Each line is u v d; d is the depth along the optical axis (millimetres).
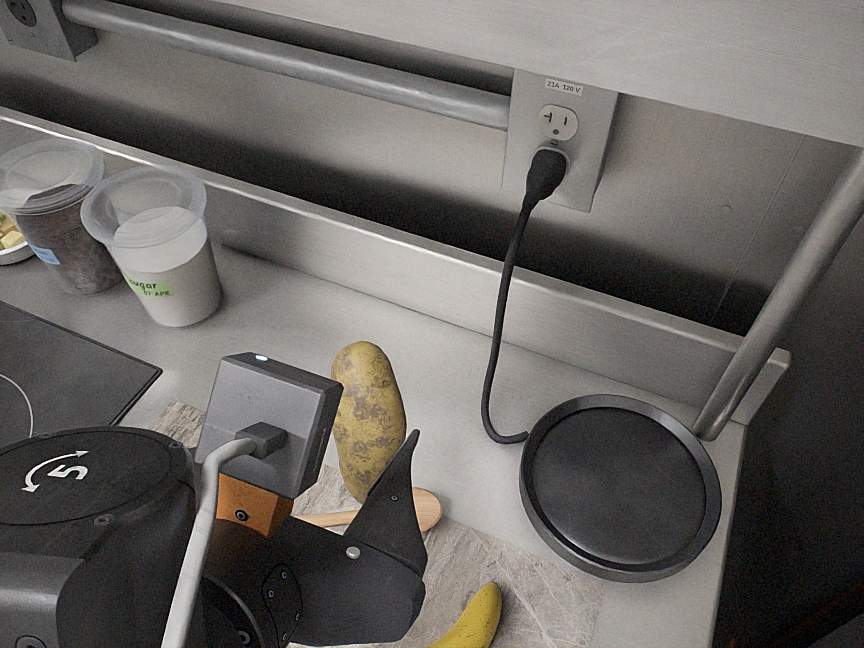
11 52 830
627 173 581
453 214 705
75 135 809
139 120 818
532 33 148
